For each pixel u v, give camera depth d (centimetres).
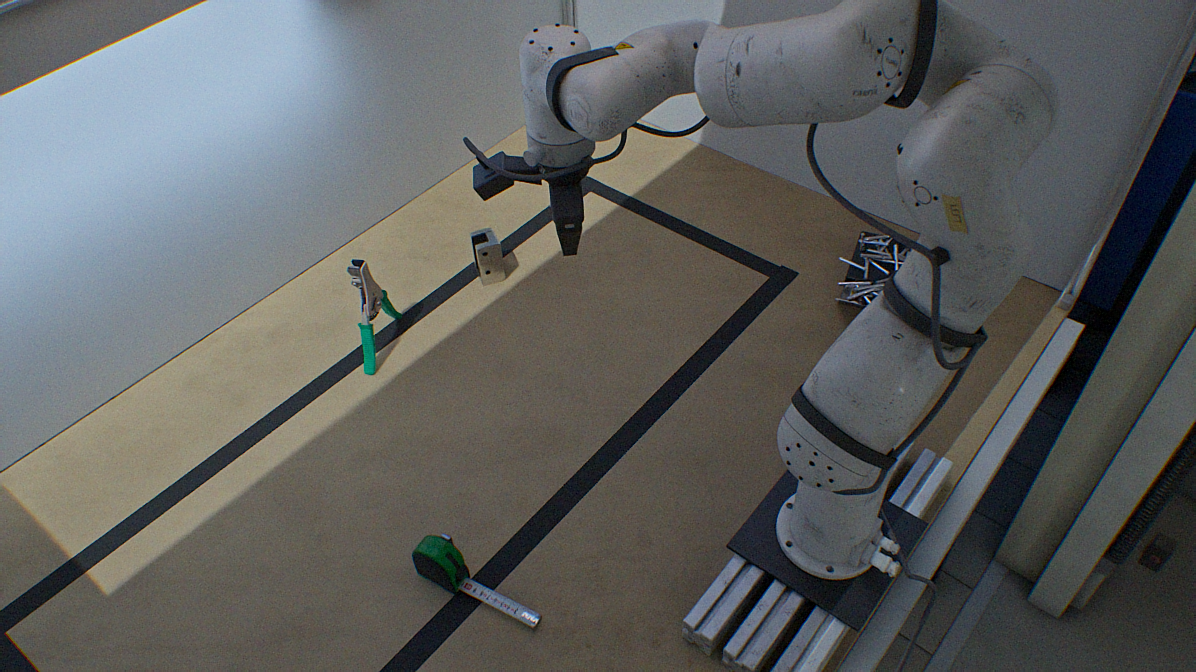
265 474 126.6
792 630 108.4
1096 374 164.3
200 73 125.3
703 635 104.2
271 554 117.7
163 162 126.8
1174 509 218.6
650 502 121.5
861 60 68.6
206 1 121.5
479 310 148.2
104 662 108.2
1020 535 200.4
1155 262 145.5
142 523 121.6
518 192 170.0
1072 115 130.0
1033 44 127.7
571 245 107.4
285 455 128.8
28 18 105.7
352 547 118.1
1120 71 122.6
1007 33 129.1
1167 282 146.0
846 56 68.6
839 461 83.5
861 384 76.3
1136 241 231.4
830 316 144.9
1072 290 144.2
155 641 109.9
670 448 127.6
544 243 159.5
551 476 124.9
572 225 101.4
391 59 150.7
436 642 108.6
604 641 108.1
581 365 139.1
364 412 133.8
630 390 135.3
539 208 166.5
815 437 83.5
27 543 120.0
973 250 67.9
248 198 140.5
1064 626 199.0
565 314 147.0
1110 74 123.6
